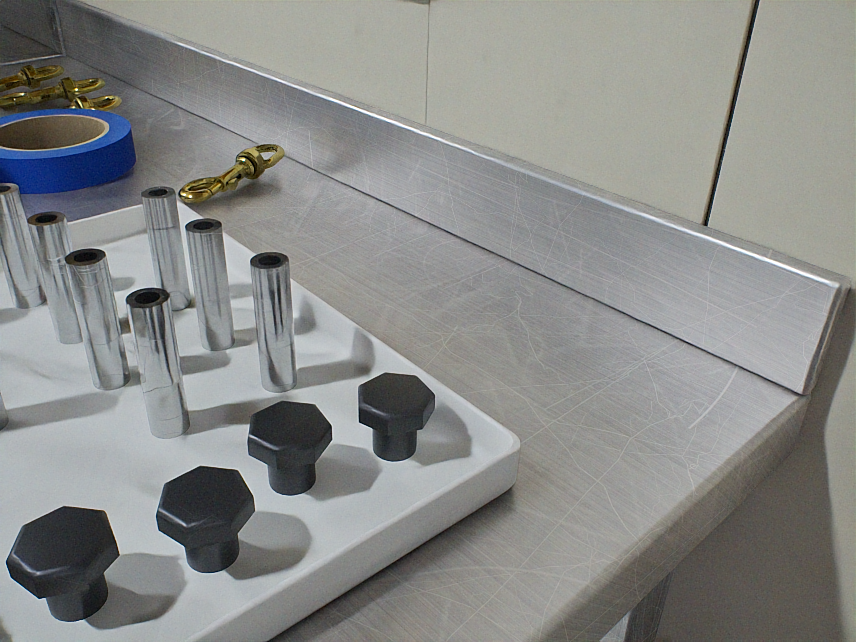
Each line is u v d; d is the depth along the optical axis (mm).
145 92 758
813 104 341
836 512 400
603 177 432
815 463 399
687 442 344
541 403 364
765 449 358
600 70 411
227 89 648
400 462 322
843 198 346
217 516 256
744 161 372
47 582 235
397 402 309
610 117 416
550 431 347
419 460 323
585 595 274
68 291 373
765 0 341
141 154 618
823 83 335
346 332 381
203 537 255
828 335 356
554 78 433
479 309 434
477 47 465
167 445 326
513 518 303
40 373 365
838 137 338
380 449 321
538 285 459
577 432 347
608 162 427
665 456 336
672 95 387
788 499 418
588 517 304
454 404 332
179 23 700
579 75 421
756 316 376
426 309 432
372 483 311
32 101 699
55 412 342
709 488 323
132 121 684
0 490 302
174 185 568
